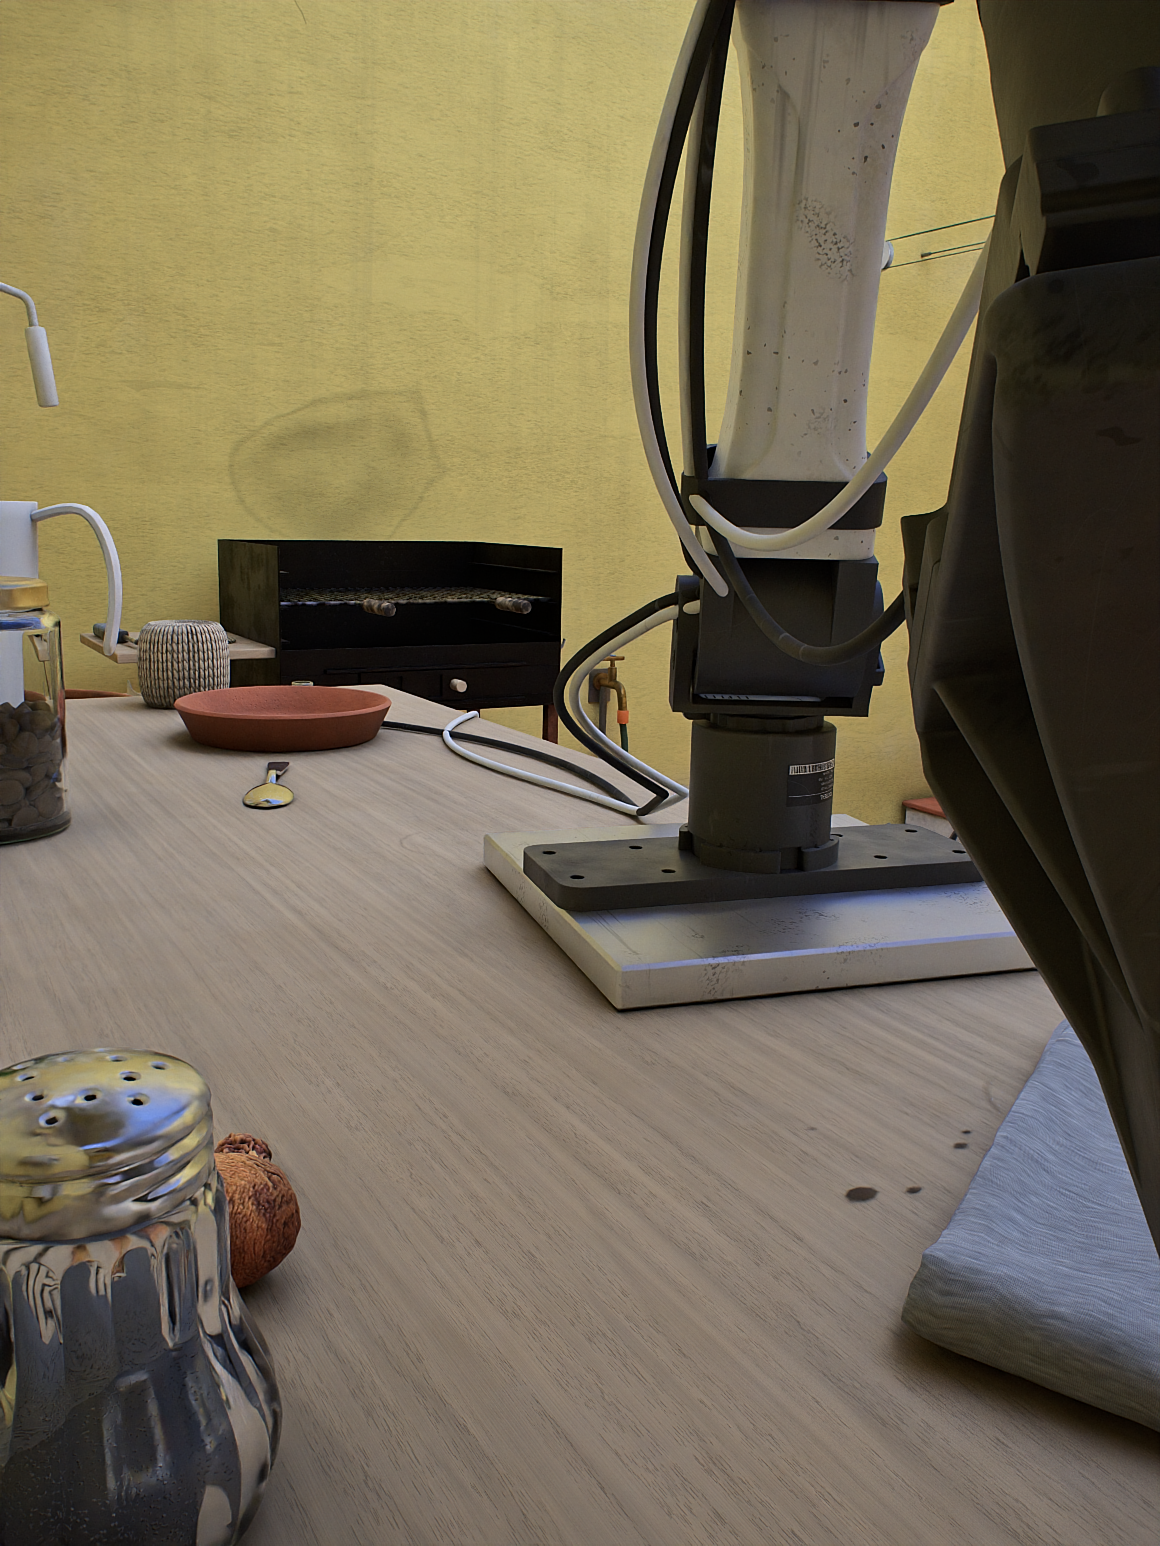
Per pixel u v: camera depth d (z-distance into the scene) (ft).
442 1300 0.966
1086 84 0.459
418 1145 1.200
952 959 1.655
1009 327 0.320
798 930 1.664
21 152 7.769
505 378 9.544
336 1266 1.006
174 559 8.627
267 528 8.891
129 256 8.161
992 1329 0.877
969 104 11.176
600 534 10.166
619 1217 1.085
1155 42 0.437
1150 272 0.313
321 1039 1.432
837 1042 1.456
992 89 0.543
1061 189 0.346
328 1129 1.226
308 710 3.480
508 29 9.084
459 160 9.082
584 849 1.907
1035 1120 1.157
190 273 8.355
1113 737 0.407
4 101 7.678
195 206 8.297
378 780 2.784
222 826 2.360
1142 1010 0.459
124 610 8.530
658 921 1.688
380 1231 1.056
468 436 9.484
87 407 8.200
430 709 3.770
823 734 1.806
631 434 10.141
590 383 9.889
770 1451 0.818
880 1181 1.154
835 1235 1.066
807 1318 0.955
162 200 8.196
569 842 2.077
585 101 9.460
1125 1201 1.065
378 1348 0.909
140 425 8.373
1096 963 0.562
